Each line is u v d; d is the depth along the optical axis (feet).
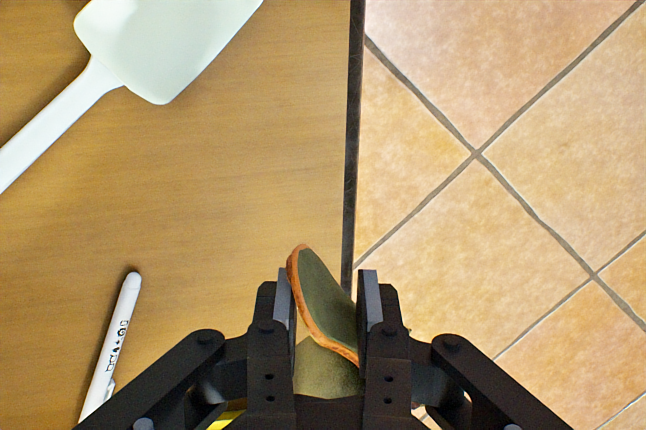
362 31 1.304
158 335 1.546
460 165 4.402
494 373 0.679
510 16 3.955
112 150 1.303
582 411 5.957
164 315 1.522
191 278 1.488
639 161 4.701
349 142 1.407
